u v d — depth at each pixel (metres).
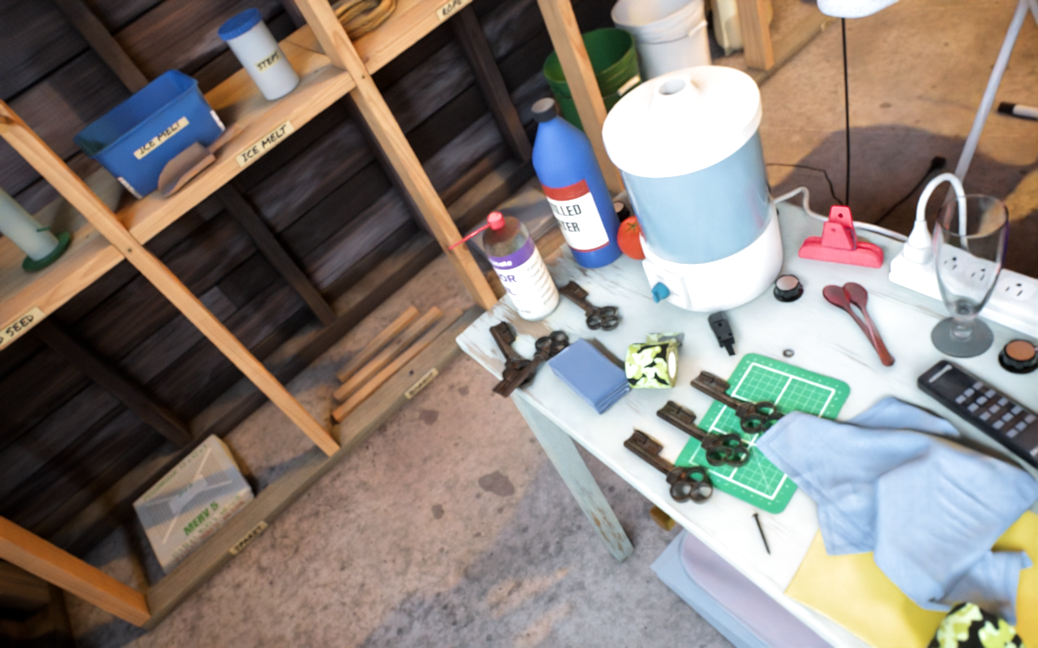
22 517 2.148
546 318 1.062
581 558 1.625
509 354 1.024
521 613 1.591
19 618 2.019
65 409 2.097
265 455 2.213
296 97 1.641
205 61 1.945
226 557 1.977
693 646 1.420
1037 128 1.961
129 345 2.130
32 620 2.013
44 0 1.687
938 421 0.731
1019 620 0.616
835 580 0.689
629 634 1.479
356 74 1.646
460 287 2.402
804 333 0.885
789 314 0.911
